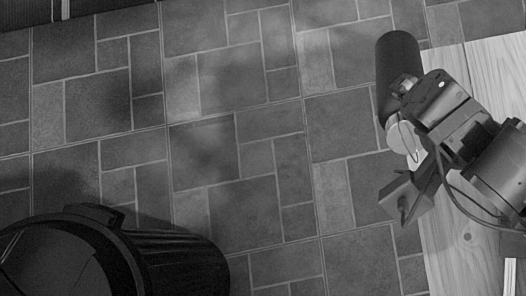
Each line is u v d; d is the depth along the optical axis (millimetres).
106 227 1184
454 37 1852
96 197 1721
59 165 1745
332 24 1861
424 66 1045
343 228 1703
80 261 1118
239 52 1837
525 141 463
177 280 1339
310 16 1868
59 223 1168
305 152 1758
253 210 1714
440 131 476
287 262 1678
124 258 1166
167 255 1355
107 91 1803
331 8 1875
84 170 1741
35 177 1735
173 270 1344
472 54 1051
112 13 1868
